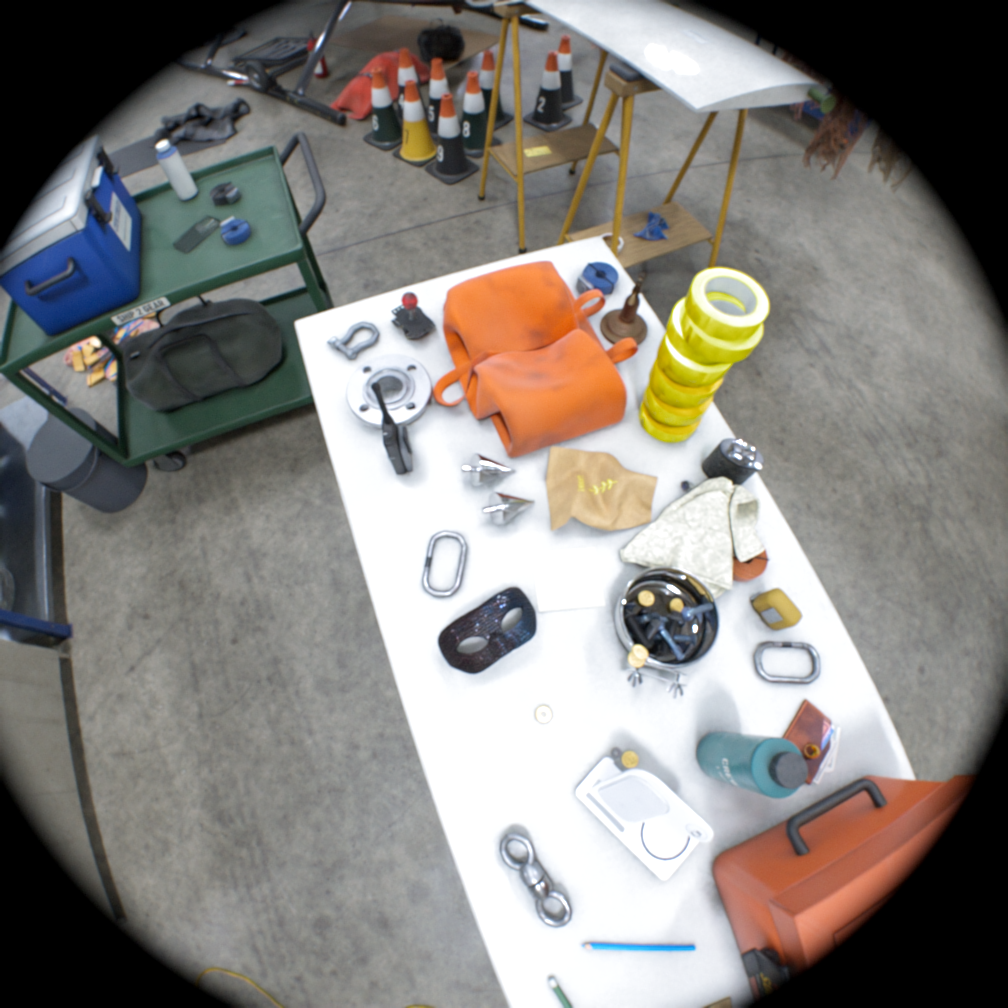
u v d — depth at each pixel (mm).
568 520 864
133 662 1657
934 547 1786
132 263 1220
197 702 1610
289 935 1347
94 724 1574
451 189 2550
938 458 1934
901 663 1626
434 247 2378
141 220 1357
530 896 655
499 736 738
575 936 633
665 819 680
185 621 1714
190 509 1875
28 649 1445
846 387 2065
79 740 1551
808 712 733
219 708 1604
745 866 591
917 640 1654
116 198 1188
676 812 597
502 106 2879
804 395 2047
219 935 1335
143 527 1849
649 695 756
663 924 635
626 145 1400
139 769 1524
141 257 1290
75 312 1161
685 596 809
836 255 2386
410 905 1388
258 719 1593
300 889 1401
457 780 715
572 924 639
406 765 1542
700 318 668
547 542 850
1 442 1875
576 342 905
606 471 862
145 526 1850
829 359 2122
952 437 1974
